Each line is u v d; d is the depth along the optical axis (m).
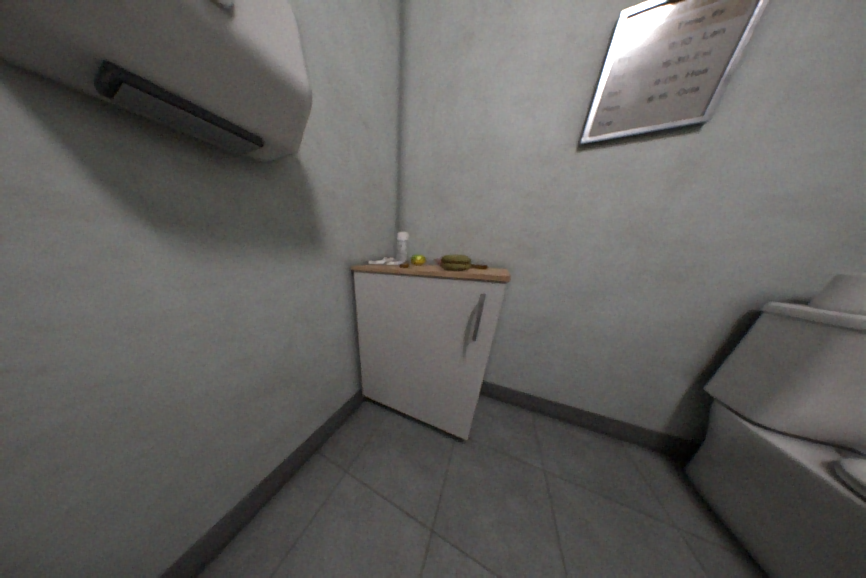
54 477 0.232
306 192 0.443
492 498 0.534
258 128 0.264
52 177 0.198
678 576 0.410
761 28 0.372
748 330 0.479
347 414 0.773
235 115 0.240
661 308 0.561
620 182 0.517
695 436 0.622
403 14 0.604
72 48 0.158
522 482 0.575
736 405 0.469
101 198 0.224
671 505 0.530
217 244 0.323
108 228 0.231
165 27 0.170
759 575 0.414
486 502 0.525
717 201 0.458
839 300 0.367
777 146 0.403
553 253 0.632
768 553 0.416
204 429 0.358
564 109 0.519
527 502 0.528
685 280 0.522
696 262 0.503
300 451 0.581
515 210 0.640
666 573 0.414
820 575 0.352
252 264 0.374
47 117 0.190
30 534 0.226
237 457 0.422
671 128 0.448
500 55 0.539
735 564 0.429
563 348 0.712
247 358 0.400
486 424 0.771
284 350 0.473
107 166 0.223
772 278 0.459
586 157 0.529
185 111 0.214
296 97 0.261
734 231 0.461
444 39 0.581
